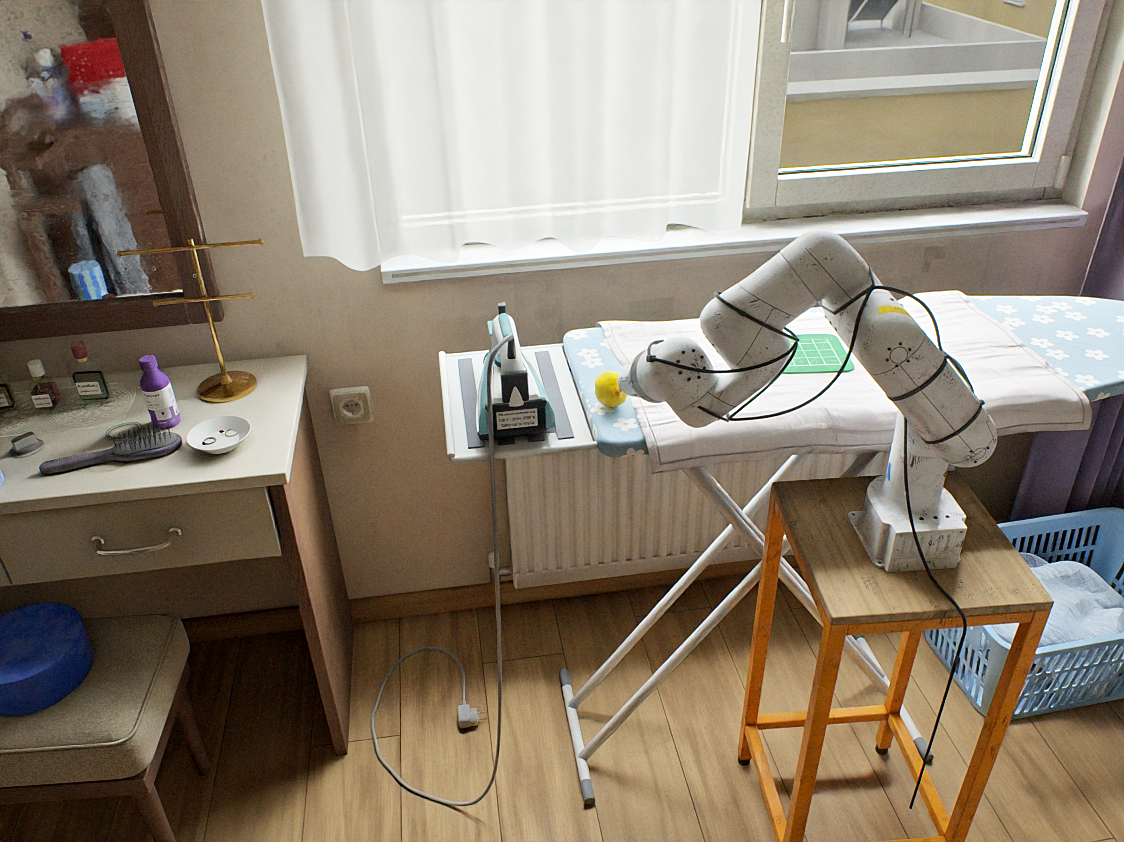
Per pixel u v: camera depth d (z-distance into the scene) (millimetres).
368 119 1705
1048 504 2178
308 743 1957
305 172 1578
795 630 2195
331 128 1488
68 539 1518
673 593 1854
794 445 1349
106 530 1519
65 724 1475
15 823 1807
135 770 1493
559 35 1477
